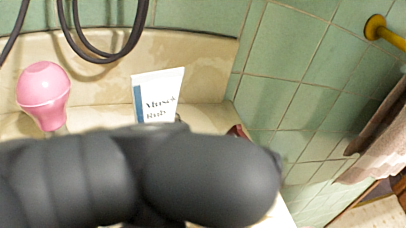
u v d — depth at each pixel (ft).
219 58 0.864
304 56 1.035
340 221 4.541
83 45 0.602
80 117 0.745
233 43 0.830
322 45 1.006
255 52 0.939
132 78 0.352
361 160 1.571
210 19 0.751
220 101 1.048
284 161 1.768
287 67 1.062
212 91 0.986
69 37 0.499
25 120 0.639
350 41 1.027
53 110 0.458
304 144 1.674
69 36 0.498
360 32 0.991
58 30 0.544
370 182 3.143
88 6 0.535
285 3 0.779
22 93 0.375
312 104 1.346
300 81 1.169
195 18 0.729
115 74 0.745
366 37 1.010
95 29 0.600
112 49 0.664
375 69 1.255
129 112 0.845
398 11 0.916
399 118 1.260
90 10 0.549
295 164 1.867
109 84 0.765
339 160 2.118
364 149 1.781
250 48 0.918
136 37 0.605
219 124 0.961
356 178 1.755
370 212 5.034
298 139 1.595
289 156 1.735
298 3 0.792
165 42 0.728
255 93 1.133
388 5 0.875
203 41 0.779
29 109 0.406
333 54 1.072
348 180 1.777
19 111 0.645
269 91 1.152
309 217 3.318
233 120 1.007
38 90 0.393
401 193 5.735
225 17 0.763
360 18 0.917
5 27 0.419
